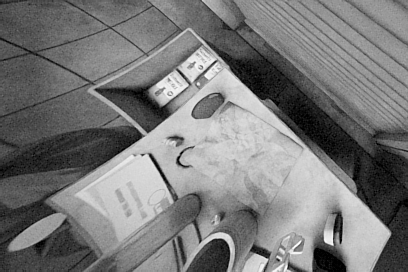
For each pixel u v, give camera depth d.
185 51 1.280
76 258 1.426
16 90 1.682
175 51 1.231
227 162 0.758
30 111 1.644
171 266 0.701
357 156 1.456
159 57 1.189
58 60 1.732
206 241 0.586
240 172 0.746
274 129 0.781
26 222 1.355
